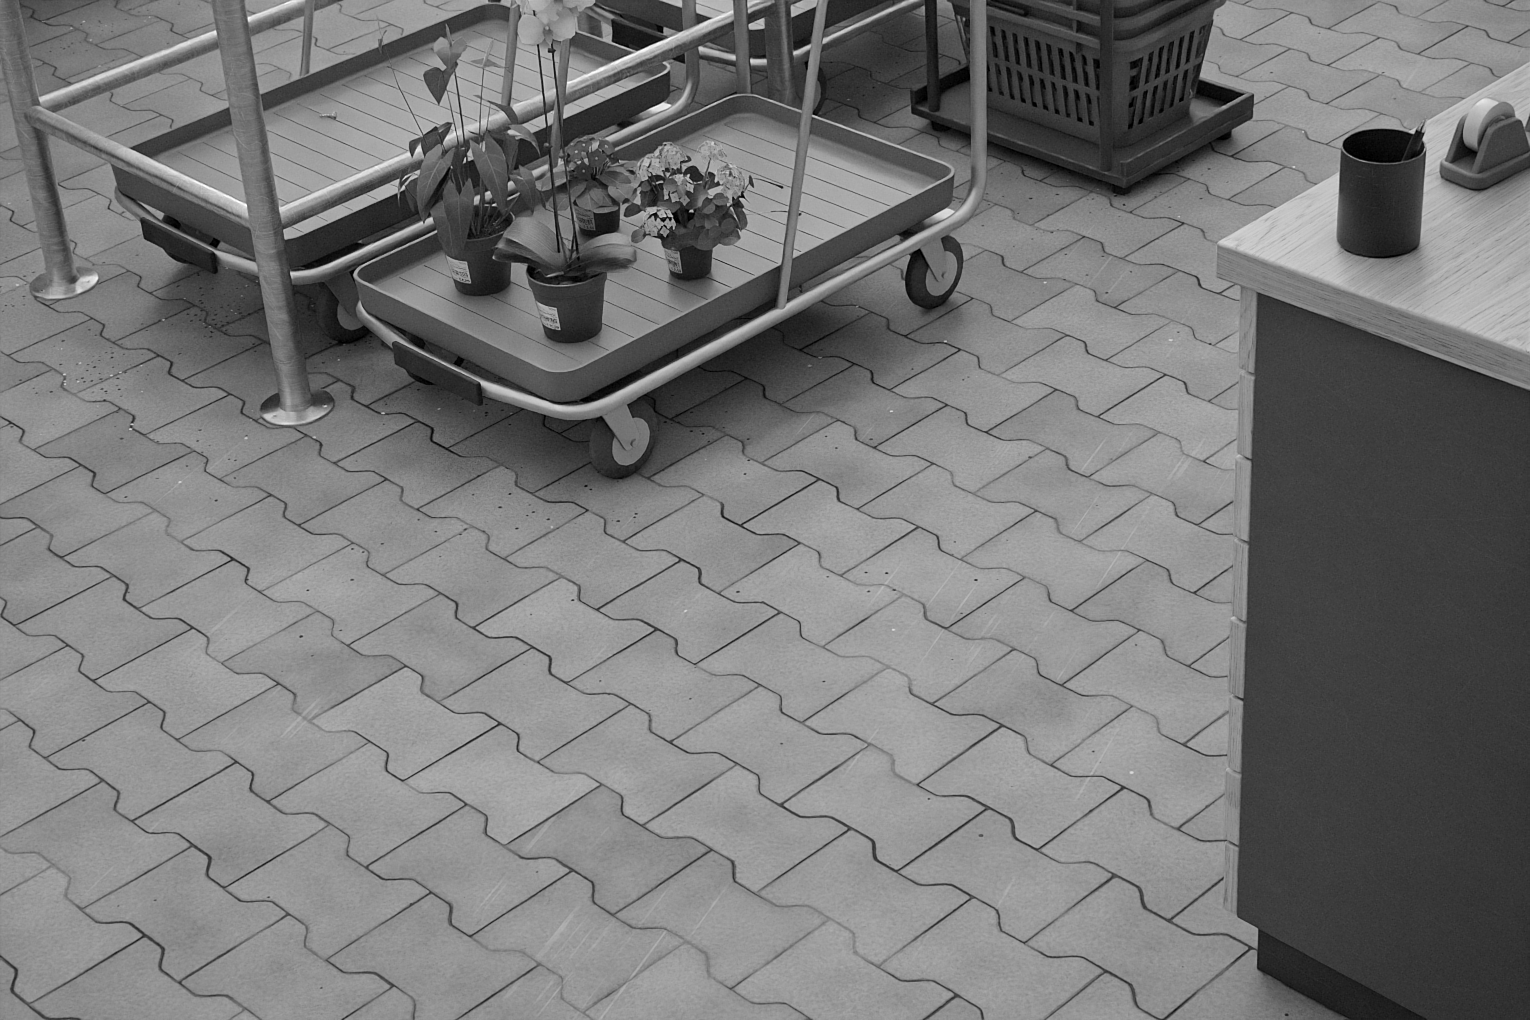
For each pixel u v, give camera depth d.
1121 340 4.550
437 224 4.246
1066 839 3.509
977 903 3.418
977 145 4.536
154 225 4.691
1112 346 4.535
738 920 3.419
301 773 3.717
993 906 3.412
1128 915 3.384
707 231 4.268
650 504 4.221
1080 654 3.835
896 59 5.534
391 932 3.439
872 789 3.616
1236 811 3.172
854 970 3.331
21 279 4.964
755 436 4.367
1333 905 3.122
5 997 3.383
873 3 5.286
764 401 4.456
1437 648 2.852
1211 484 4.174
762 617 3.955
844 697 3.785
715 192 4.633
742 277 4.378
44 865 3.589
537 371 4.116
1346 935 3.127
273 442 4.440
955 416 4.382
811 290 4.378
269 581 4.107
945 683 3.798
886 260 4.466
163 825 3.642
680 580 4.045
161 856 3.589
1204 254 4.779
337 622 4.008
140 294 4.890
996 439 4.317
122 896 3.528
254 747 3.771
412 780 3.690
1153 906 3.395
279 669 3.919
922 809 3.576
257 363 4.658
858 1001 3.286
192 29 5.876
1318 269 2.764
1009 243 4.855
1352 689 2.962
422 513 4.238
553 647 3.924
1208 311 4.613
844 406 4.428
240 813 3.654
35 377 4.663
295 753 3.755
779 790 3.626
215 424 4.498
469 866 3.535
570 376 4.100
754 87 5.464
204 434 4.474
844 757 3.675
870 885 3.458
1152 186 5.004
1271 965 3.270
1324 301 2.755
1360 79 5.326
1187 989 3.270
